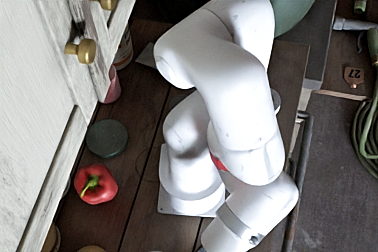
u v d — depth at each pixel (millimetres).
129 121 1200
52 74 638
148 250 1061
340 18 1683
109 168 1152
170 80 711
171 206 1087
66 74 667
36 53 587
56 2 592
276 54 1238
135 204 1108
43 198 671
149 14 1636
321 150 2078
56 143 694
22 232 648
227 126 664
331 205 1975
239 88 620
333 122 2126
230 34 692
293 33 1548
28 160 623
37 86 606
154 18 1627
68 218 1110
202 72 639
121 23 828
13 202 608
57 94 665
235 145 685
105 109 1221
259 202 771
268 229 794
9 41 525
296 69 1214
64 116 701
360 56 1660
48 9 577
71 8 624
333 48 1684
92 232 1091
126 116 1206
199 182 1003
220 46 643
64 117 702
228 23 689
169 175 1042
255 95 631
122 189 1127
